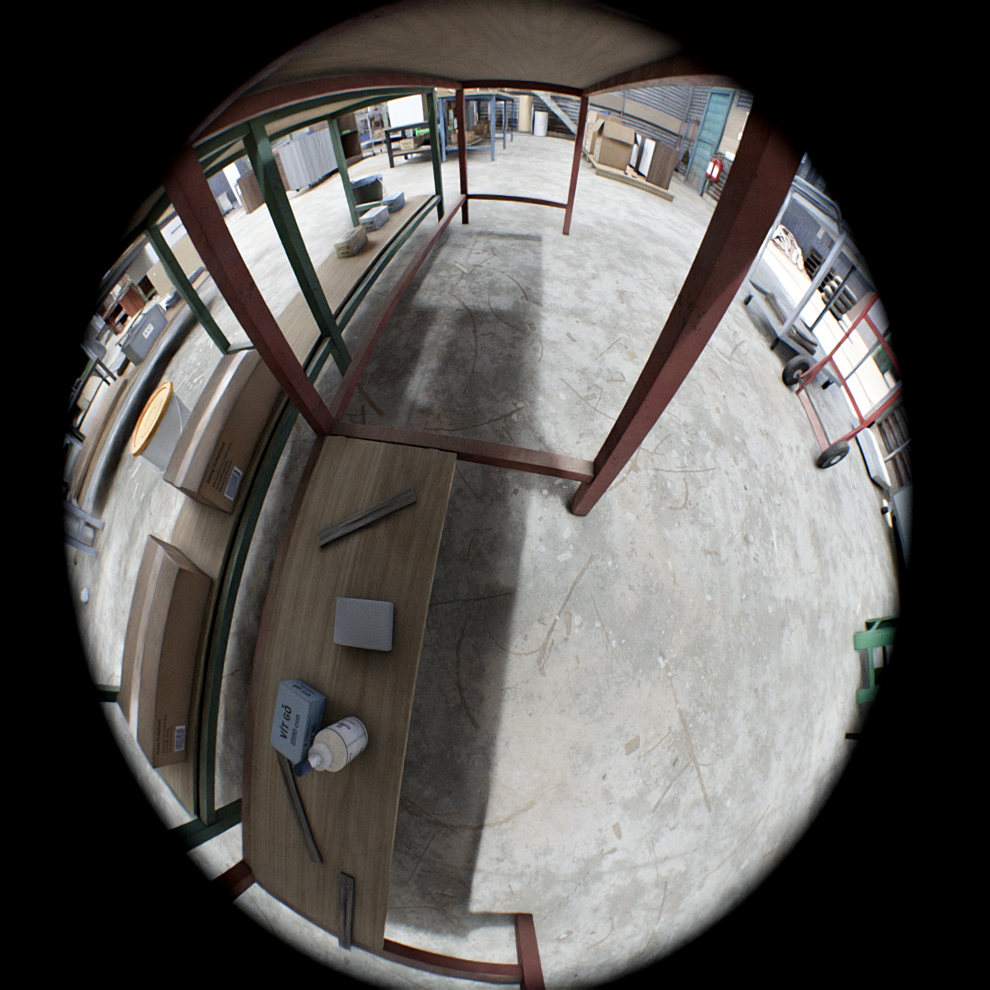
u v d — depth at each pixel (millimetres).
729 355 939
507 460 521
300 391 432
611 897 293
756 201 94
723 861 264
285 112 230
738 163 89
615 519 653
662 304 1039
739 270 146
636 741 457
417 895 314
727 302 176
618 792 413
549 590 594
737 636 520
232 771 375
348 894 203
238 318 276
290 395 435
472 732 484
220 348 704
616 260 1183
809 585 539
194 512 465
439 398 791
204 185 122
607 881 316
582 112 697
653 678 508
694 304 195
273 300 1132
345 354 763
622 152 1998
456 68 391
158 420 461
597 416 769
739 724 428
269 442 572
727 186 111
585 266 1124
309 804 272
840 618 467
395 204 1029
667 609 565
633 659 529
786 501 662
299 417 785
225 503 443
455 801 423
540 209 1458
